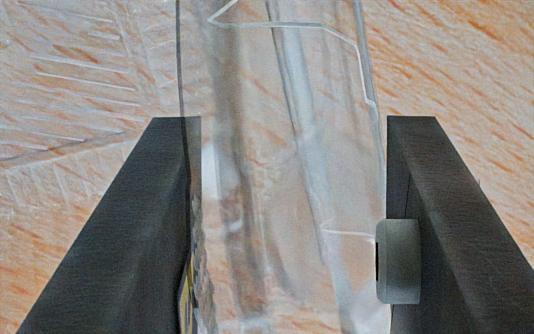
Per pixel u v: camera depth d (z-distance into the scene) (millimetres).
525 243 390
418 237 94
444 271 79
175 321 101
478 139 357
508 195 375
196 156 123
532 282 73
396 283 94
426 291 90
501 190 373
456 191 95
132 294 74
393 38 328
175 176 101
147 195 94
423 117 127
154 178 100
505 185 372
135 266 76
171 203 98
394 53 332
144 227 85
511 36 334
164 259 92
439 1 322
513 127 356
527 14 330
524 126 357
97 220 87
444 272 79
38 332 65
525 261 77
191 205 116
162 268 91
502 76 343
